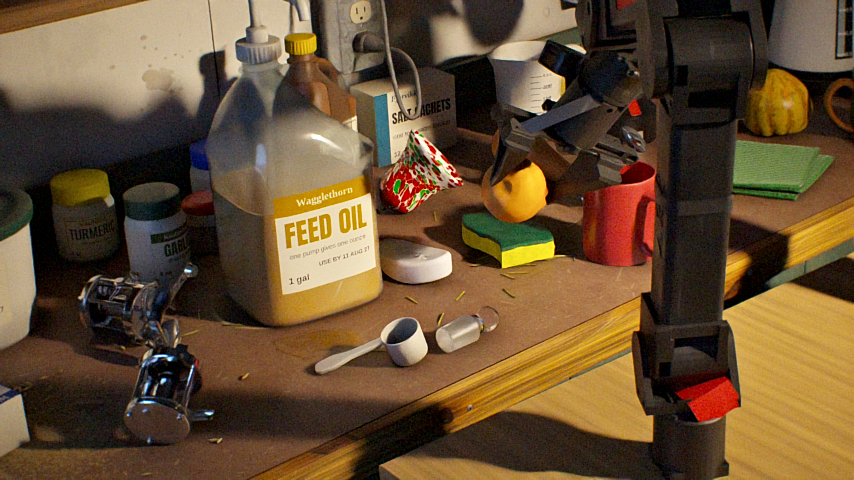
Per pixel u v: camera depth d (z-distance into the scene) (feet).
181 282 4.874
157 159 5.832
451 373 4.555
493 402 4.561
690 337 3.892
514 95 6.353
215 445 4.234
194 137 5.975
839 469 3.997
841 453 4.070
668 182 3.644
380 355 4.690
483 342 4.735
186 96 5.893
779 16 6.886
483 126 6.682
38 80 5.450
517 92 6.339
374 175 6.179
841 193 5.728
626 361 4.622
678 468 3.962
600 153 4.752
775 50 6.947
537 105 6.359
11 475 4.142
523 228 5.352
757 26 3.474
